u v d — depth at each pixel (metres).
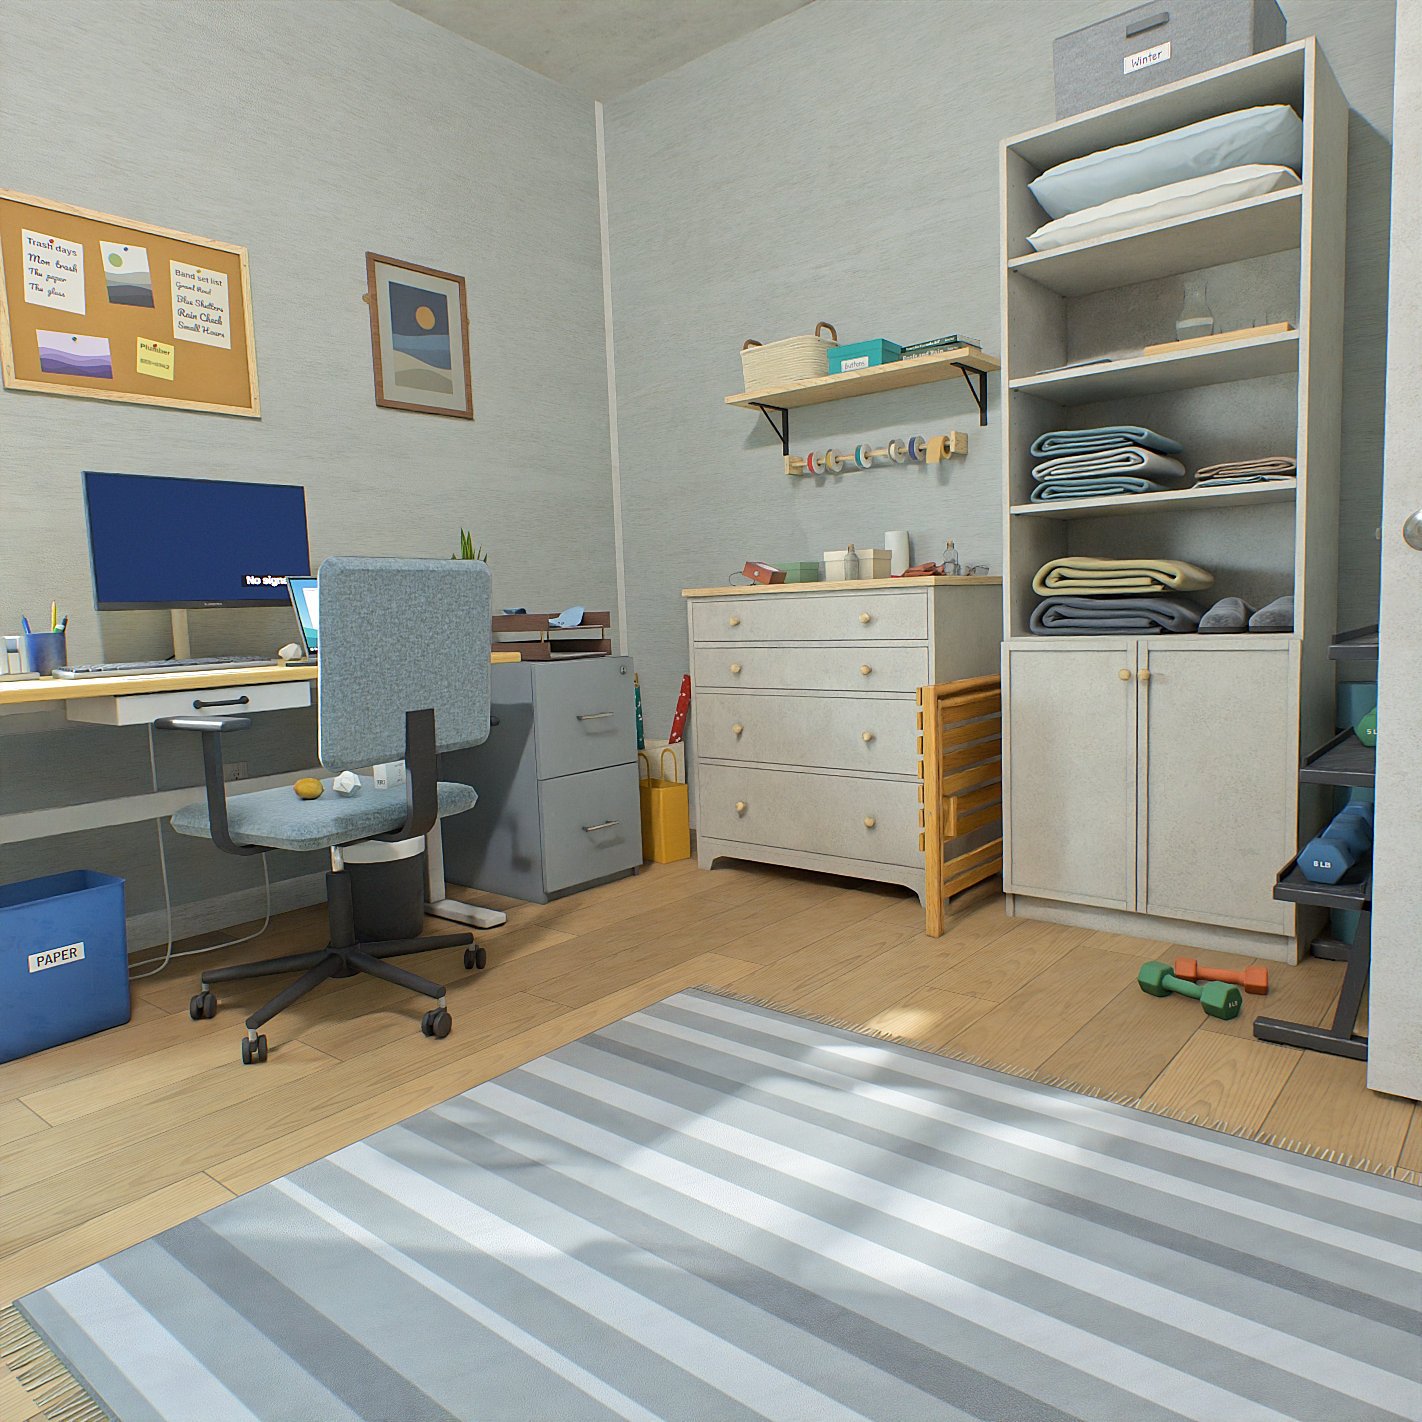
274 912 3.000
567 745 3.019
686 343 3.751
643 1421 1.069
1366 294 2.433
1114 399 2.790
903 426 3.232
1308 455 2.195
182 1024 2.199
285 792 2.209
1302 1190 1.433
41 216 2.490
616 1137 1.648
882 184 3.194
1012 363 2.593
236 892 2.922
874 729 2.873
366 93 3.146
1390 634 1.611
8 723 2.312
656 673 4.012
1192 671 2.359
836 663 2.931
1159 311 2.699
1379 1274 1.254
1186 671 2.367
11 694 1.863
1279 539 2.576
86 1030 2.148
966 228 3.037
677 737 3.865
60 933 2.097
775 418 3.537
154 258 2.690
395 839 2.081
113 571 2.429
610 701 3.148
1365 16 2.380
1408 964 1.640
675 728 3.862
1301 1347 1.138
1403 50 1.527
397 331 3.248
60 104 2.522
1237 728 2.310
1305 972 2.255
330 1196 1.510
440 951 2.616
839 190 3.291
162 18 2.693
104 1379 1.158
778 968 2.402
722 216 3.592
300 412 3.021
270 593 2.723
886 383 3.146
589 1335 1.199
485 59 3.477
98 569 2.405
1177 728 2.392
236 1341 1.212
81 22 2.550
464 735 2.172
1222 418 2.630
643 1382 1.123
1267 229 2.350
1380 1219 1.362
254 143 2.889
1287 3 2.474
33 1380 1.169
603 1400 1.100
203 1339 1.217
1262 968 2.147
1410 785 1.614
